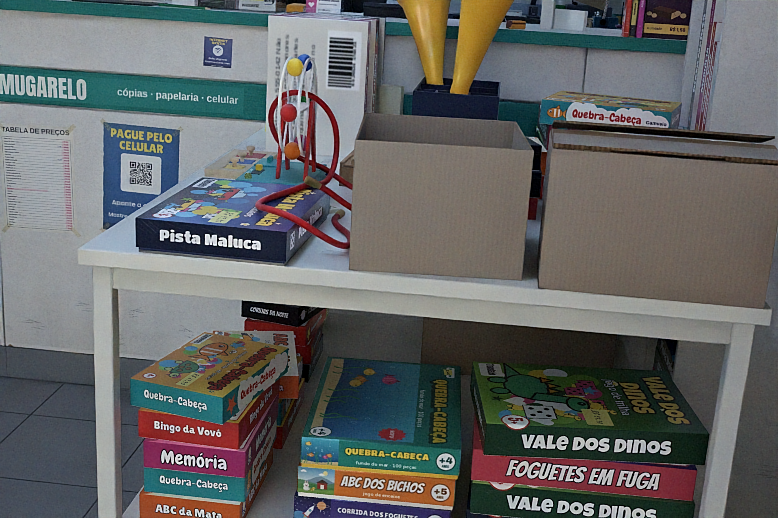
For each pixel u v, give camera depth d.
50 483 2.458
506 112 2.655
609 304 1.461
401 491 1.701
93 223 2.867
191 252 1.517
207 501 1.704
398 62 2.652
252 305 2.291
